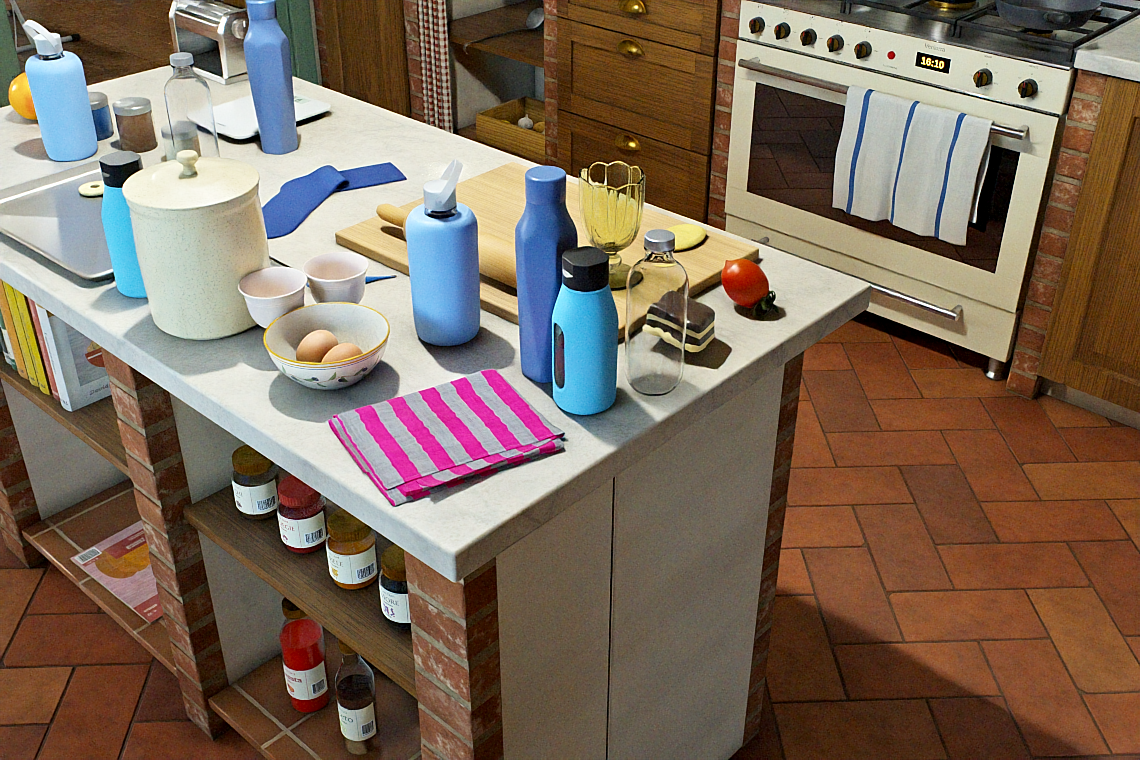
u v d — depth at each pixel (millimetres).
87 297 1658
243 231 1511
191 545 1948
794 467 2860
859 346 3341
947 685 2272
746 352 1540
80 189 1949
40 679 2274
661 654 1766
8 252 1776
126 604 2301
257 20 1992
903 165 2978
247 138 2157
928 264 3126
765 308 1608
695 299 1661
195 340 1560
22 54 5569
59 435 2478
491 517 1253
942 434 2982
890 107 2954
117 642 2357
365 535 1712
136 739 2153
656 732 1851
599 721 1697
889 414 3052
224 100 2347
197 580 1985
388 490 1287
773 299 1614
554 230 1372
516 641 1460
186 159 1493
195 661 2049
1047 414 3060
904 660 2326
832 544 2619
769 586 1969
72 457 2520
